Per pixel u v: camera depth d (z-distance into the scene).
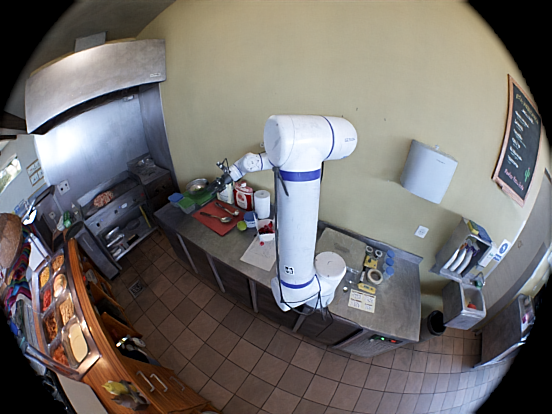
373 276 0.956
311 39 0.644
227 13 0.679
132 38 1.025
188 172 1.889
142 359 0.927
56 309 0.413
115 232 1.965
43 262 0.626
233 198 1.550
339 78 0.721
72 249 0.878
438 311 0.992
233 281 1.245
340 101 0.795
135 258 1.942
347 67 0.662
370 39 0.498
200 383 0.928
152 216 2.101
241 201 1.438
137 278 1.703
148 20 0.799
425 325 0.983
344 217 1.185
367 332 0.764
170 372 0.839
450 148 0.565
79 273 0.729
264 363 1.146
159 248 2.137
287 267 0.589
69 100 0.504
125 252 1.791
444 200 0.713
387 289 0.868
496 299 0.679
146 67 1.001
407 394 0.627
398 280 0.907
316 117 0.404
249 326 1.436
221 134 1.343
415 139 0.676
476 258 0.569
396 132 0.721
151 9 0.611
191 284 1.758
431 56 0.362
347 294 0.875
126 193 1.619
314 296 0.680
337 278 0.671
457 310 0.621
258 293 1.129
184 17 0.768
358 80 0.677
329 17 0.510
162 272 1.838
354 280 0.946
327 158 0.462
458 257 0.680
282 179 0.442
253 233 1.271
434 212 0.787
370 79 0.640
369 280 0.923
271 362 1.155
